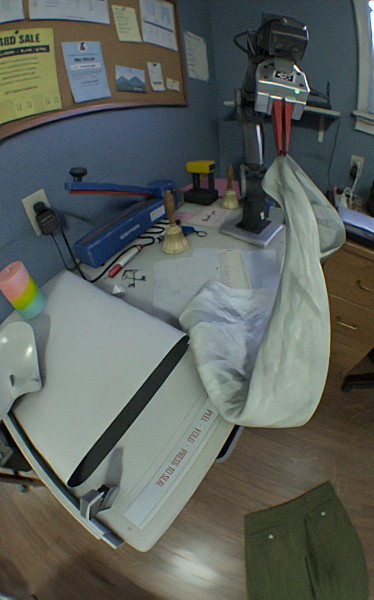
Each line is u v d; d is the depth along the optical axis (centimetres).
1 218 36.9
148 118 62.2
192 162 68.3
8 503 49.6
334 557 29.3
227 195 71.7
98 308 36.0
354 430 72.8
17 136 30.7
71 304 37.1
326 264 63.8
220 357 30.6
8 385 25.1
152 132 67.3
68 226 56.0
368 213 70.5
